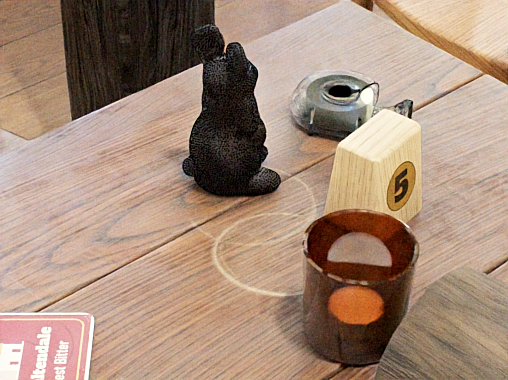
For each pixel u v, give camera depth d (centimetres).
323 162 98.8
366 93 102.6
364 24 115.9
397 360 77.6
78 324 83.9
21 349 81.9
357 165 87.9
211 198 95.1
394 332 77.9
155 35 185.6
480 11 175.0
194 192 95.6
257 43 113.1
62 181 96.6
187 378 80.3
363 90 102.9
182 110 104.4
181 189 95.9
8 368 80.6
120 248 90.4
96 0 182.9
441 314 77.1
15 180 96.7
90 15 186.2
